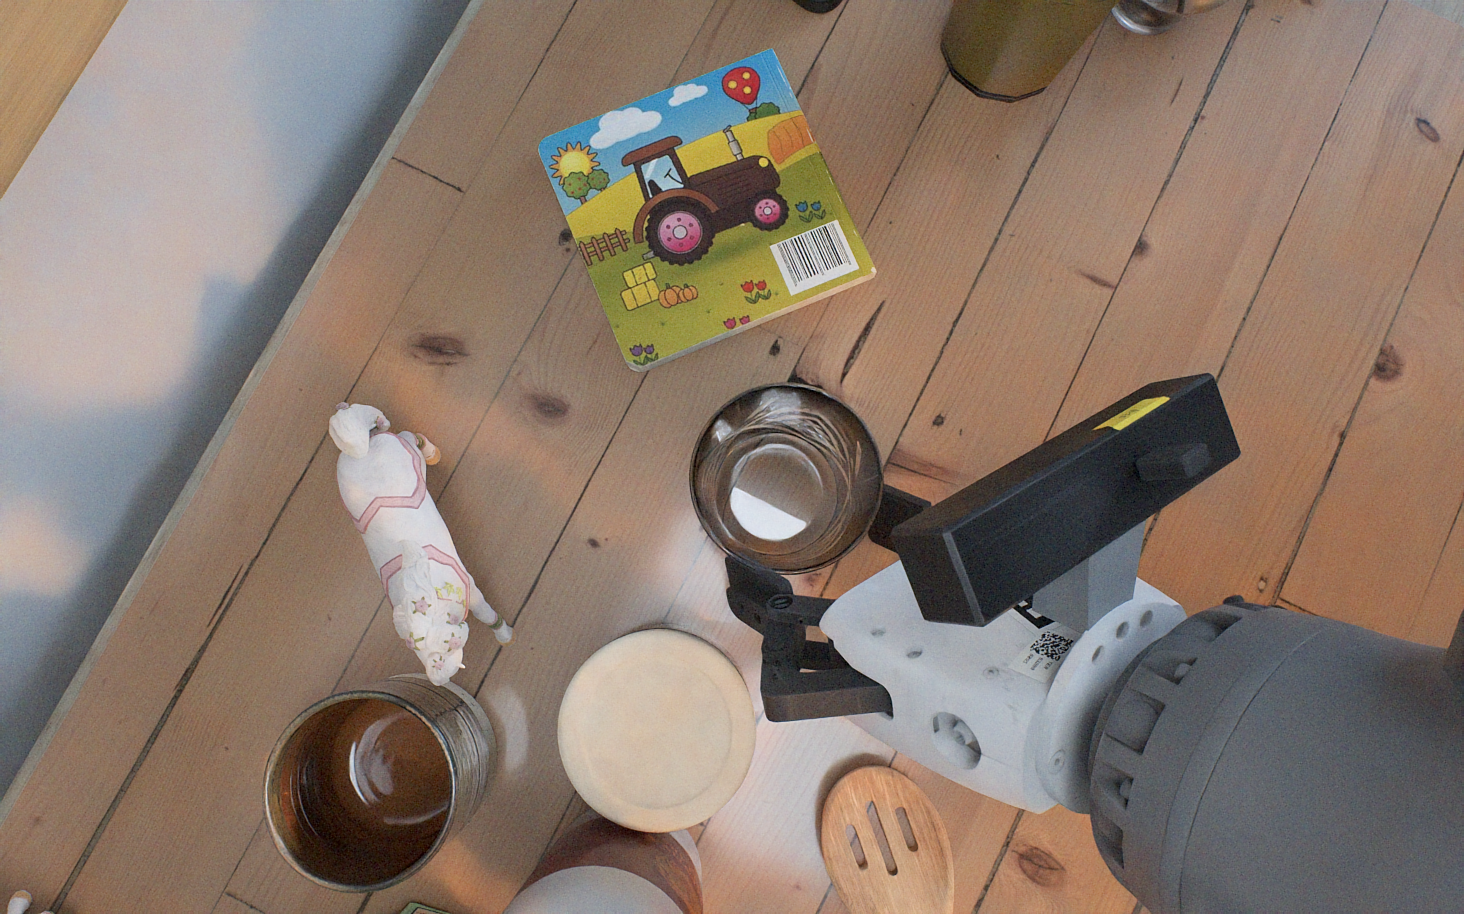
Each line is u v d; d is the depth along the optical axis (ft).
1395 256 1.753
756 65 1.770
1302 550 1.681
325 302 1.760
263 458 1.721
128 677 1.670
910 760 1.639
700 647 1.413
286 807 1.432
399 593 1.380
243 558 1.697
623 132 1.755
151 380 1.701
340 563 1.694
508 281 1.761
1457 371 1.722
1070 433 1.046
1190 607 1.670
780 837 1.624
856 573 1.683
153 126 1.425
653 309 1.709
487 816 1.633
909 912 1.571
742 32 1.824
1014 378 1.728
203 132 1.529
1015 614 1.130
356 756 1.627
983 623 0.893
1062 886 1.608
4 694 1.730
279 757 1.406
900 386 1.728
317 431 1.727
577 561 1.691
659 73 1.814
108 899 1.620
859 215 1.772
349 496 1.439
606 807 1.382
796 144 1.748
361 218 1.781
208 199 1.616
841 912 1.606
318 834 1.474
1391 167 1.776
